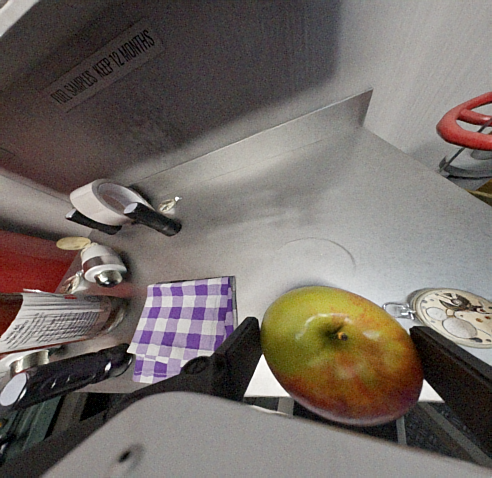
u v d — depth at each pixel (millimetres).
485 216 128
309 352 67
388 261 133
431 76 199
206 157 263
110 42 148
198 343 140
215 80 181
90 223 276
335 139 245
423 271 122
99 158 251
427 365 64
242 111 212
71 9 106
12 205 322
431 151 309
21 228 394
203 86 185
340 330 72
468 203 137
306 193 205
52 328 136
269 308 94
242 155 266
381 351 61
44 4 89
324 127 238
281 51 166
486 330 91
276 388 114
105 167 266
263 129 237
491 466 236
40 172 262
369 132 228
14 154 231
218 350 66
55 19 107
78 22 127
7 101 179
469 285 109
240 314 150
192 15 140
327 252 154
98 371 138
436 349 57
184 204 288
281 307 85
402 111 234
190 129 226
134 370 150
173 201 291
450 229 131
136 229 296
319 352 68
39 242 336
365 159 203
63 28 123
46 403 716
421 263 125
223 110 209
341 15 149
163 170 281
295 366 65
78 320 152
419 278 120
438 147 302
